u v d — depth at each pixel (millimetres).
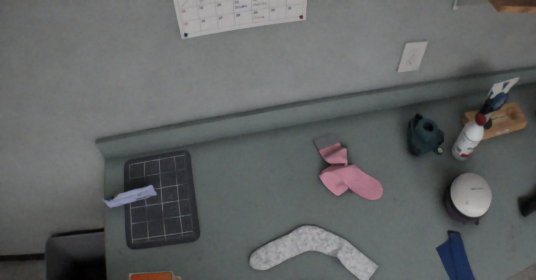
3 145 951
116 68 860
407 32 987
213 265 928
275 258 934
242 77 997
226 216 1011
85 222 1466
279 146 1147
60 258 1523
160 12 769
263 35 896
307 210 1024
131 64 864
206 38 862
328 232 976
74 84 859
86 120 976
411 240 963
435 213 1009
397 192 1053
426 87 1186
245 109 1107
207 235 977
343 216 1012
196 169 1098
